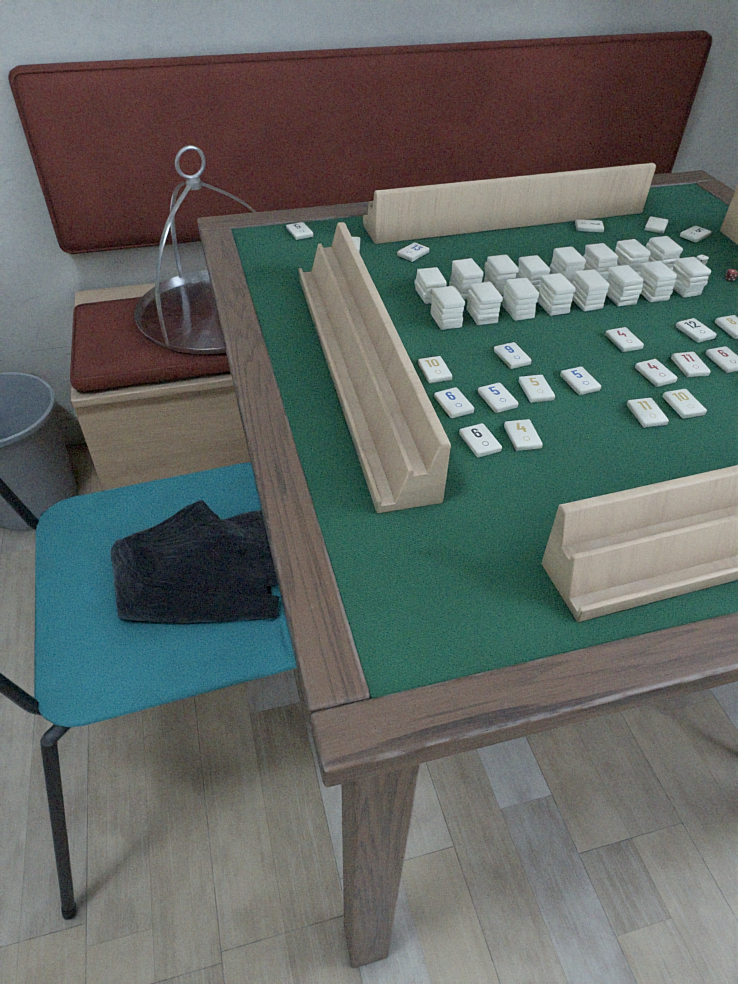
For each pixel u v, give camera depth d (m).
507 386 0.759
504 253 0.979
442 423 0.713
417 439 0.623
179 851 1.120
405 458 0.605
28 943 1.028
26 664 1.354
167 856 1.115
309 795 1.186
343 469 0.662
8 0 1.178
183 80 1.270
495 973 1.011
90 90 1.243
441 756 0.485
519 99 1.444
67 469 1.596
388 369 0.695
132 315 1.387
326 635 0.528
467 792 1.194
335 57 1.314
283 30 1.310
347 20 1.326
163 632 0.883
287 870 1.103
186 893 1.078
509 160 1.533
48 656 0.856
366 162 1.459
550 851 1.129
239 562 0.923
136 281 1.568
